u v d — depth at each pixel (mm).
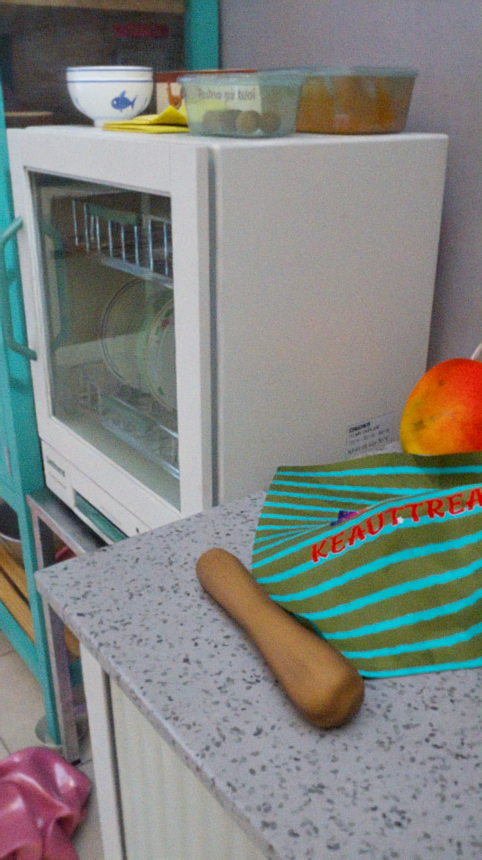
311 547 646
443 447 763
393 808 444
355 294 867
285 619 543
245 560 683
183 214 725
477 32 864
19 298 1163
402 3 936
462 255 959
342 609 605
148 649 574
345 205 814
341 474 821
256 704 522
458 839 425
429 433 764
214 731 500
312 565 635
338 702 481
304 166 764
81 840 1329
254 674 549
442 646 572
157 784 650
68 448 1113
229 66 1231
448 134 931
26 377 1213
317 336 852
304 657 501
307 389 870
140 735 660
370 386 935
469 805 446
